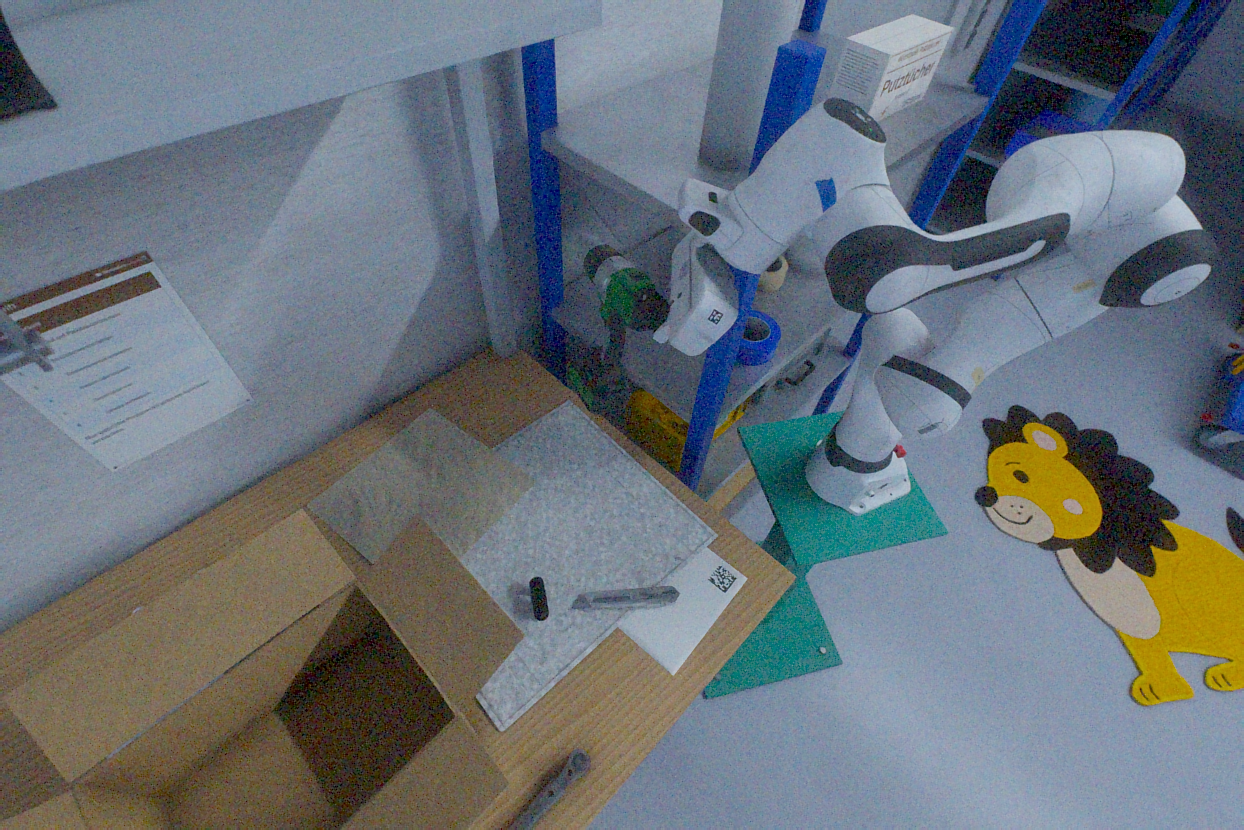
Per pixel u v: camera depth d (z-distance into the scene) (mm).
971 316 844
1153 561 2051
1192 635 1885
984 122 3052
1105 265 695
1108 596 1953
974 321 838
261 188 766
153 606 662
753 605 940
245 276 818
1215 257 636
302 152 777
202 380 859
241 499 993
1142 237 658
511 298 1265
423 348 1159
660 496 1053
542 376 1223
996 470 2261
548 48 883
